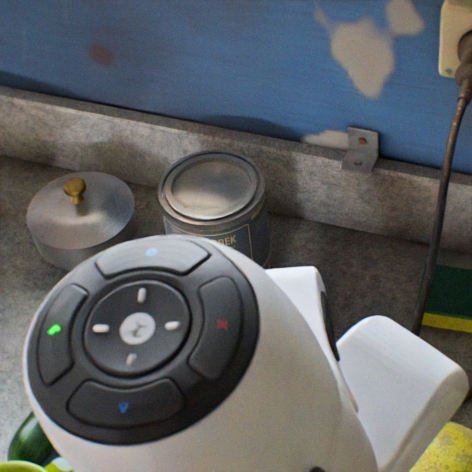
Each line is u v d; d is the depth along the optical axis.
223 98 1.194
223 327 0.341
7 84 1.296
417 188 1.153
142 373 0.338
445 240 1.190
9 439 1.094
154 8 1.143
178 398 0.332
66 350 0.348
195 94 1.204
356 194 1.189
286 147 1.189
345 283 1.183
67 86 1.264
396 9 1.042
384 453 0.523
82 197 1.186
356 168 1.156
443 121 1.112
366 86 1.115
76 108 1.257
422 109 1.111
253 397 0.337
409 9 1.037
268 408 0.344
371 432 0.528
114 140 1.263
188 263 0.357
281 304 0.364
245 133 1.208
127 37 1.183
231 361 0.337
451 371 0.537
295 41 1.109
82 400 0.338
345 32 1.080
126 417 0.333
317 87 1.139
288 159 1.189
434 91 1.091
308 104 1.158
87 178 1.211
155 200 1.284
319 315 0.498
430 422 0.569
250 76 1.160
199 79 1.187
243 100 1.186
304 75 1.134
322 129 1.175
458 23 0.971
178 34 1.155
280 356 0.350
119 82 1.231
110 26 1.180
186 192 1.120
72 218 1.173
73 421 0.338
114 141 1.264
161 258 0.361
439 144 1.134
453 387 0.540
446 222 1.172
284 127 1.192
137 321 0.350
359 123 1.152
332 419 0.397
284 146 1.190
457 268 1.152
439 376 0.533
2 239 1.265
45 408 0.343
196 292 0.350
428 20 1.039
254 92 1.173
